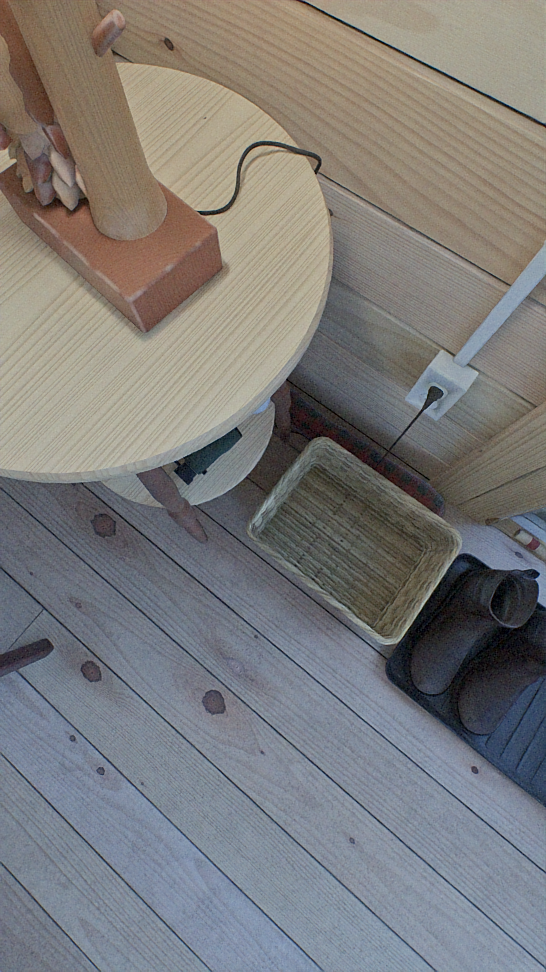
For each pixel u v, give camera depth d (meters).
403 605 0.852
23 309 0.394
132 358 0.379
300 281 0.398
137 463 0.356
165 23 0.505
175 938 0.792
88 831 0.837
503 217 0.432
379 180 0.487
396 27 0.365
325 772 0.859
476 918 0.795
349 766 0.862
